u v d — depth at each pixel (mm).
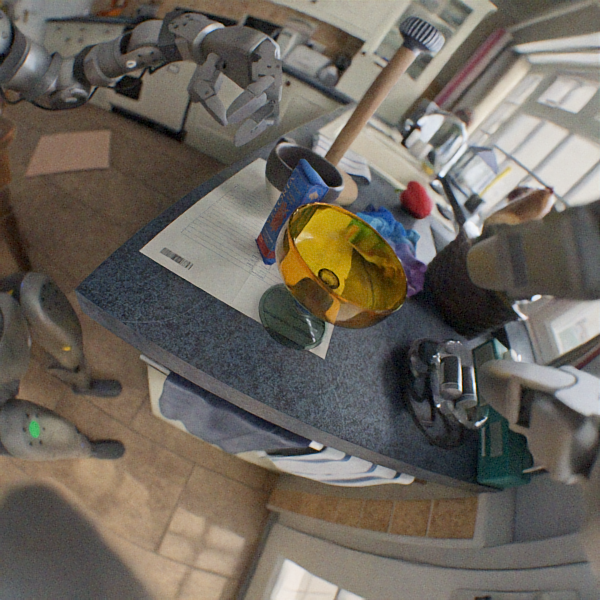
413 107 1647
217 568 678
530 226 65
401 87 1357
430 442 265
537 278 59
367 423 246
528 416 82
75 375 609
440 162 880
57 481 594
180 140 1858
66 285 965
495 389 95
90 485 654
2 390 232
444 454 267
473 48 1105
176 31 176
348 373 269
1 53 70
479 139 1302
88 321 951
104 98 1665
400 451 245
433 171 960
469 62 1074
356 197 507
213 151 1915
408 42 244
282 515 869
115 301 198
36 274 340
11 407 232
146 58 199
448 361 279
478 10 719
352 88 1465
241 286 265
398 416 268
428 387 284
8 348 232
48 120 1361
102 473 700
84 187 1253
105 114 1698
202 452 915
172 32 177
